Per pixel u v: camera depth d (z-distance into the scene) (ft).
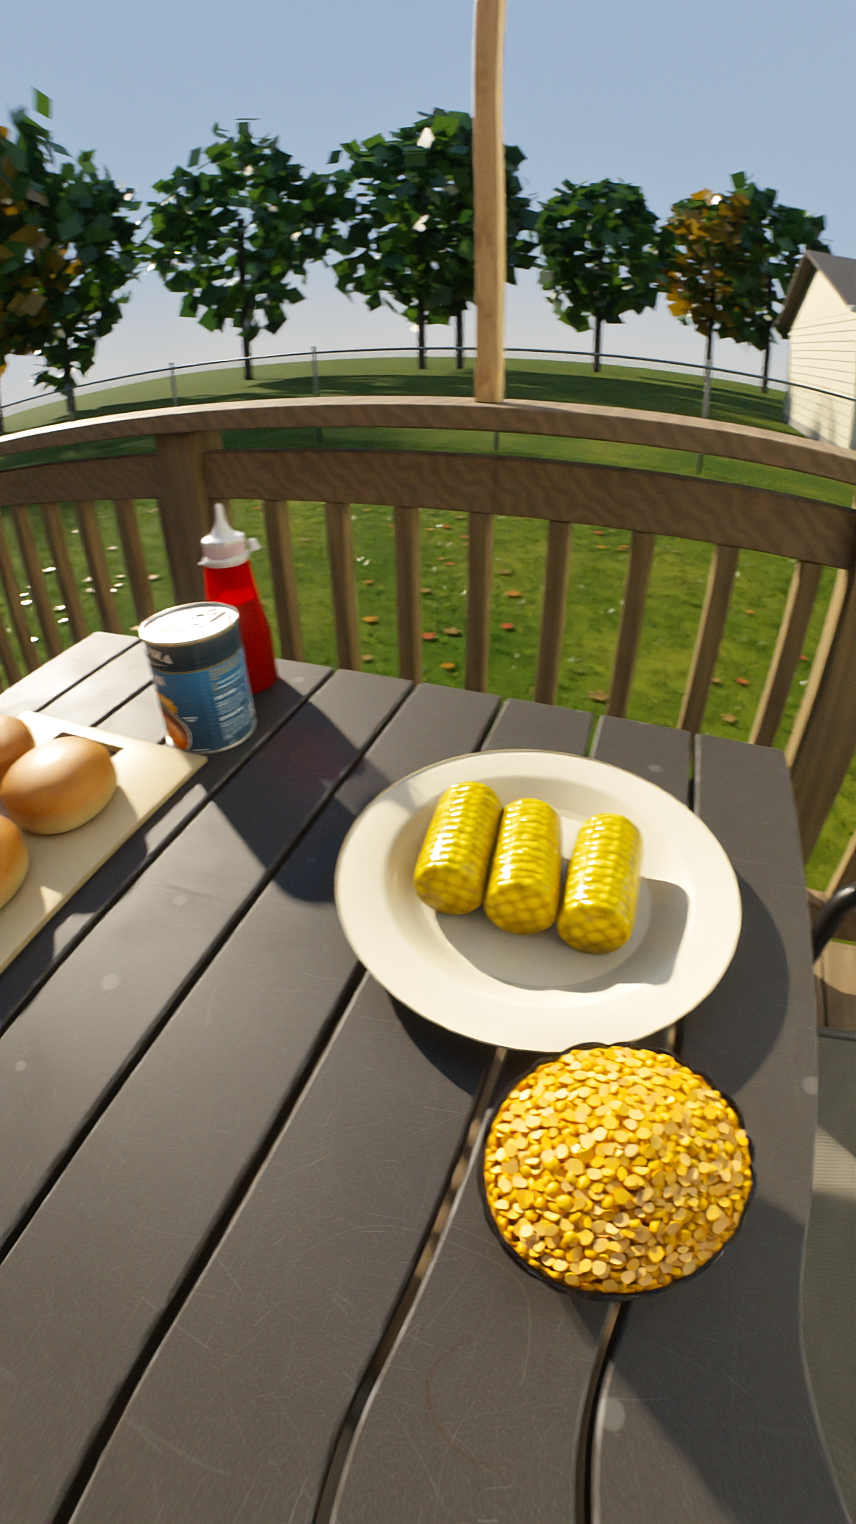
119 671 2.339
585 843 1.333
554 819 1.410
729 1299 0.680
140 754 1.835
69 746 1.605
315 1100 1.024
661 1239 0.644
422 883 1.303
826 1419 1.058
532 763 1.691
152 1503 0.522
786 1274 0.692
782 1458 0.539
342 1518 0.510
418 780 1.635
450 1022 1.071
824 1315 1.206
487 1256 0.798
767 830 1.558
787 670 2.924
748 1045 1.070
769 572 11.645
